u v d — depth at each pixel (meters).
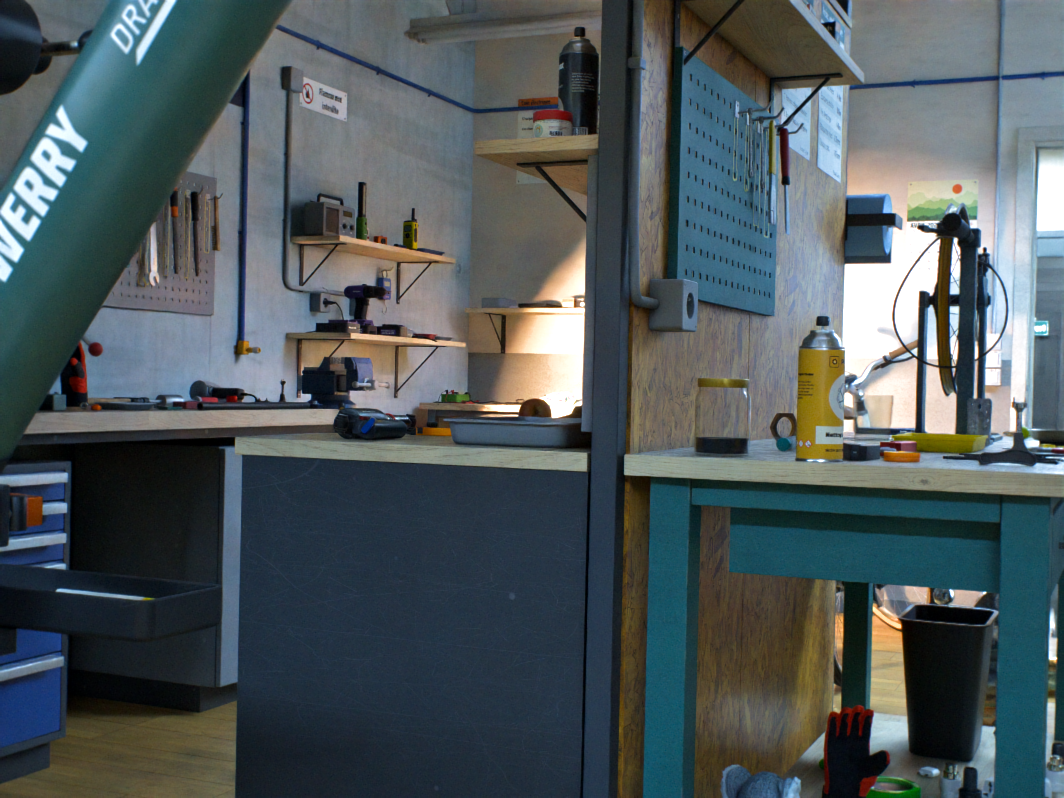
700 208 2.243
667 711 1.991
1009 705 1.804
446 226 6.779
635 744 2.072
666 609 1.992
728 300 2.408
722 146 2.409
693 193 2.206
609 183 1.983
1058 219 11.236
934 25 6.109
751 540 2.013
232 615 4.147
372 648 2.153
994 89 6.008
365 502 2.158
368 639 2.156
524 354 6.907
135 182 0.563
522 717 2.050
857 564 1.952
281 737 2.221
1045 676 1.787
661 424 2.144
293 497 2.211
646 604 2.101
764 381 2.719
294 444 2.205
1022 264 5.951
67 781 3.403
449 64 6.762
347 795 2.171
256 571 2.240
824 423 1.891
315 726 2.195
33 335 0.581
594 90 2.176
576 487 2.015
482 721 2.077
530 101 6.889
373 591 2.152
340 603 2.176
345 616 2.172
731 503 1.958
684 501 1.981
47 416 3.379
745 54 2.507
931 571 1.911
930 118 6.116
